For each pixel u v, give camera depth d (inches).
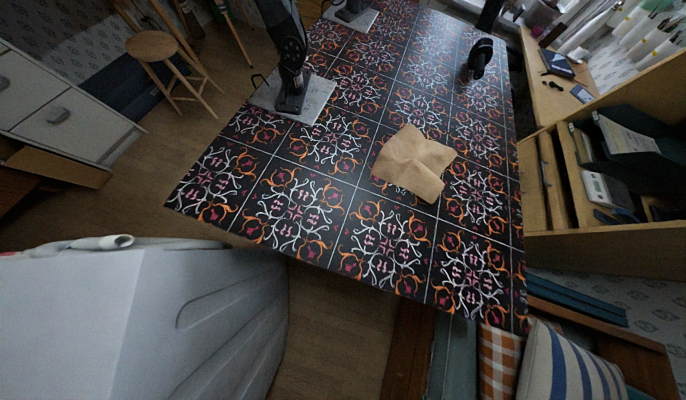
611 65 37.05
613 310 23.98
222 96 53.83
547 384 16.20
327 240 12.65
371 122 17.19
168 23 41.29
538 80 33.47
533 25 41.40
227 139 14.14
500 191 16.86
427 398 21.82
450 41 25.66
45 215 35.75
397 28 24.45
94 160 37.51
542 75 34.54
